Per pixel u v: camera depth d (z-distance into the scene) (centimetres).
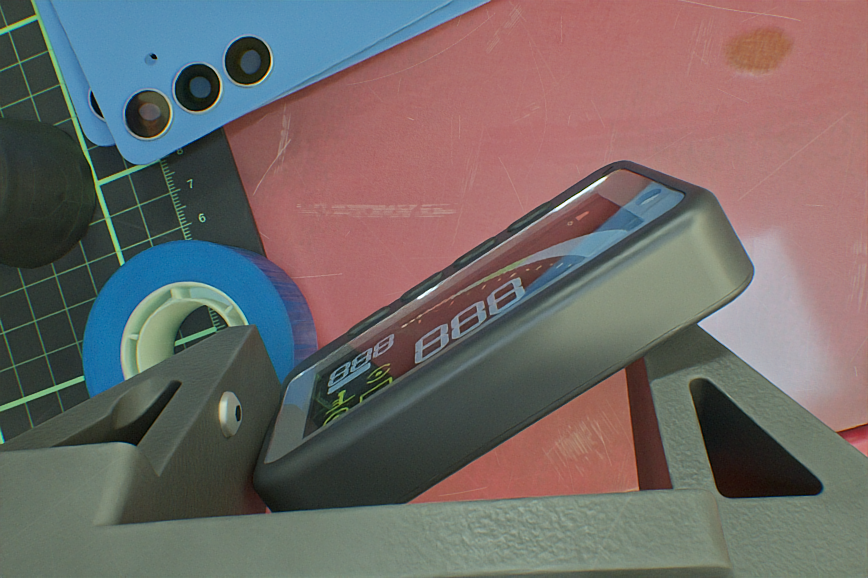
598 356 11.4
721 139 22.3
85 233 25.1
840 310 21.8
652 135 22.6
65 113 25.3
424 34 23.8
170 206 24.7
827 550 9.9
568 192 15.2
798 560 9.9
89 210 24.9
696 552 7.5
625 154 22.7
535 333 11.3
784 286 22.0
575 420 22.8
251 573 7.8
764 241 22.1
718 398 11.7
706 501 7.8
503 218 23.3
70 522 8.4
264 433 13.4
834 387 21.7
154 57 24.2
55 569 8.1
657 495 7.8
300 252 24.3
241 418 11.8
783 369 22.0
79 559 8.1
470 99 23.5
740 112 22.3
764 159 22.1
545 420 23.0
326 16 23.2
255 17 23.5
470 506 8.0
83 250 25.1
